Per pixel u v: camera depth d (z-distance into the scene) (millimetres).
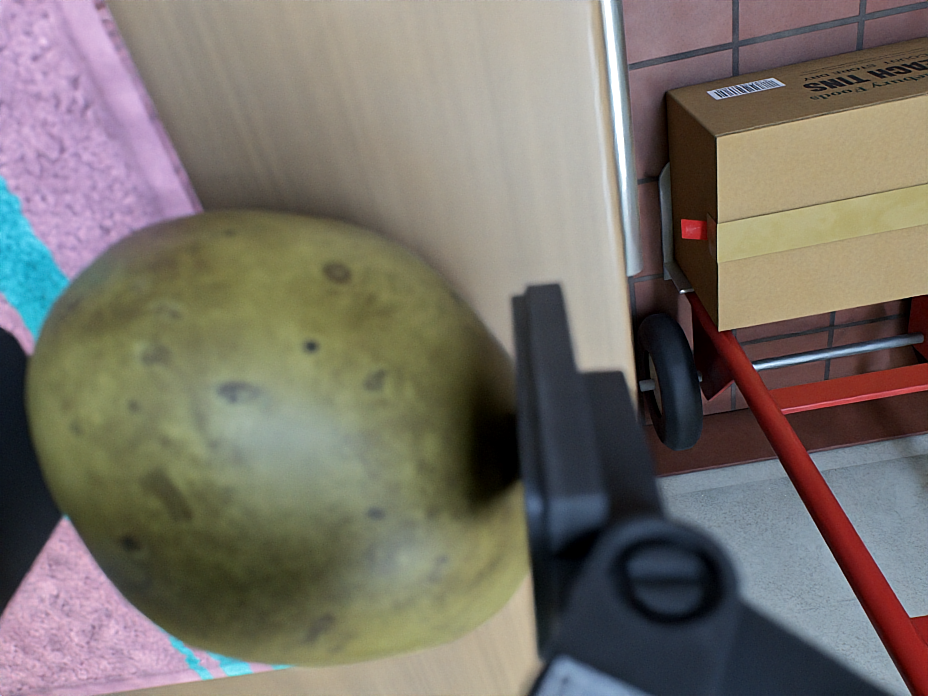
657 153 891
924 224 730
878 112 663
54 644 206
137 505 79
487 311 147
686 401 878
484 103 123
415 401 86
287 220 97
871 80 719
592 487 59
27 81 115
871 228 730
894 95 670
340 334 84
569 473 61
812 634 804
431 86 121
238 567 81
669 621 53
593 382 83
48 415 81
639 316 1031
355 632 90
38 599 194
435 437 87
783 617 829
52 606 196
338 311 86
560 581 61
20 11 109
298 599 84
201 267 84
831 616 817
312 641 89
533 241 138
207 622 85
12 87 116
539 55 118
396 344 88
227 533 80
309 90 121
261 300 83
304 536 81
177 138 125
